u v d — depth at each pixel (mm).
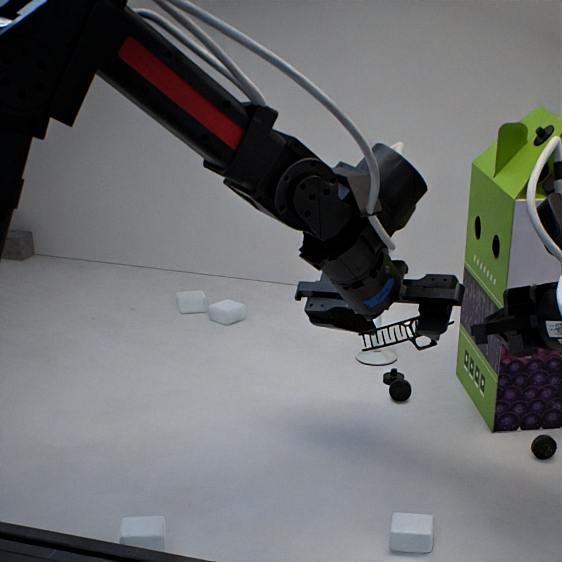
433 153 1432
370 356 1326
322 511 1013
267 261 1571
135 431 1151
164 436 1142
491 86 1374
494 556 951
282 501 1027
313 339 1390
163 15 1454
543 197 1053
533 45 1338
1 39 726
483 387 1184
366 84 1417
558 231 903
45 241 1663
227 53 1452
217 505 1018
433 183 1450
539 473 1086
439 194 1455
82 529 977
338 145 1464
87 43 750
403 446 1132
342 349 1362
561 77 1345
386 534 979
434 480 1069
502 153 1100
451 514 1012
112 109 1535
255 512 1009
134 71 795
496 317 1003
